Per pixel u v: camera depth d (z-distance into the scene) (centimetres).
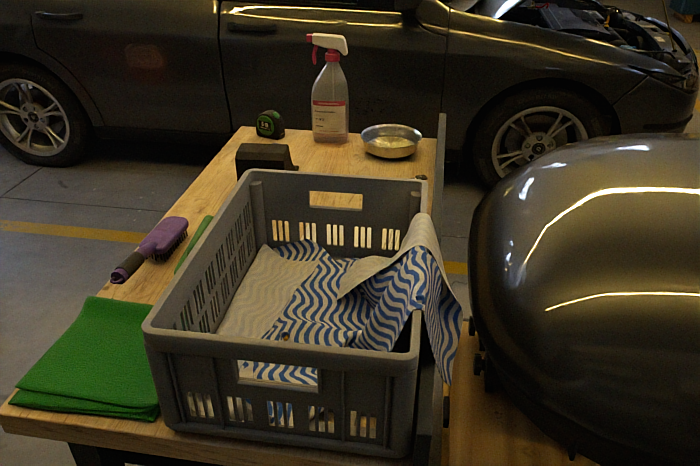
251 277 92.0
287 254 98.6
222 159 135.4
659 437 71.8
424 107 277.6
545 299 81.8
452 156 292.6
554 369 77.9
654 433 71.9
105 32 282.2
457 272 247.0
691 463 71.5
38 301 229.9
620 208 88.8
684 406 70.2
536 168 108.2
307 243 97.6
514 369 83.0
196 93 292.8
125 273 88.8
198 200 118.4
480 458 127.4
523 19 362.2
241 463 68.7
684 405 70.2
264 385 61.5
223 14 272.5
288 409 69.6
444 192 309.3
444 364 74.5
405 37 262.8
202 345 59.3
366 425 63.4
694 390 69.7
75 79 298.3
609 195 92.7
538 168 108.0
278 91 284.5
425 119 282.0
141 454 88.2
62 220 283.7
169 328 65.7
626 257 79.9
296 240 98.5
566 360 77.1
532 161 115.6
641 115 264.3
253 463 68.4
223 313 84.2
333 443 65.0
